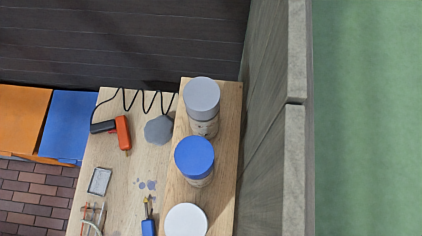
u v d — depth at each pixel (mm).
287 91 263
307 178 346
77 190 1127
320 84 2249
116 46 1231
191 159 484
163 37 1135
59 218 1962
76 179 2039
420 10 2456
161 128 1114
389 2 2489
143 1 947
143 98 1239
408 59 2303
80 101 1603
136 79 1522
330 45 2359
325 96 2216
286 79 270
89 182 1122
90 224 1063
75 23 1101
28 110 1594
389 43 2354
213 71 1351
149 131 1115
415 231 1888
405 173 2013
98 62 1386
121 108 1233
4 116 1586
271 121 334
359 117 2155
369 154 2064
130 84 1591
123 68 1419
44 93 1625
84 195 1120
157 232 1070
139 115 1221
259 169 386
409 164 2033
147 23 1058
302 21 285
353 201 1963
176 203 659
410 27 2401
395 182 1995
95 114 1227
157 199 1109
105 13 1026
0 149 1525
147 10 989
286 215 229
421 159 2041
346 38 2378
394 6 2474
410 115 2150
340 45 2357
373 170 2026
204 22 1019
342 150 2078
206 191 666
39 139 1575
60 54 1347
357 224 1915
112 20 1061
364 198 1967
